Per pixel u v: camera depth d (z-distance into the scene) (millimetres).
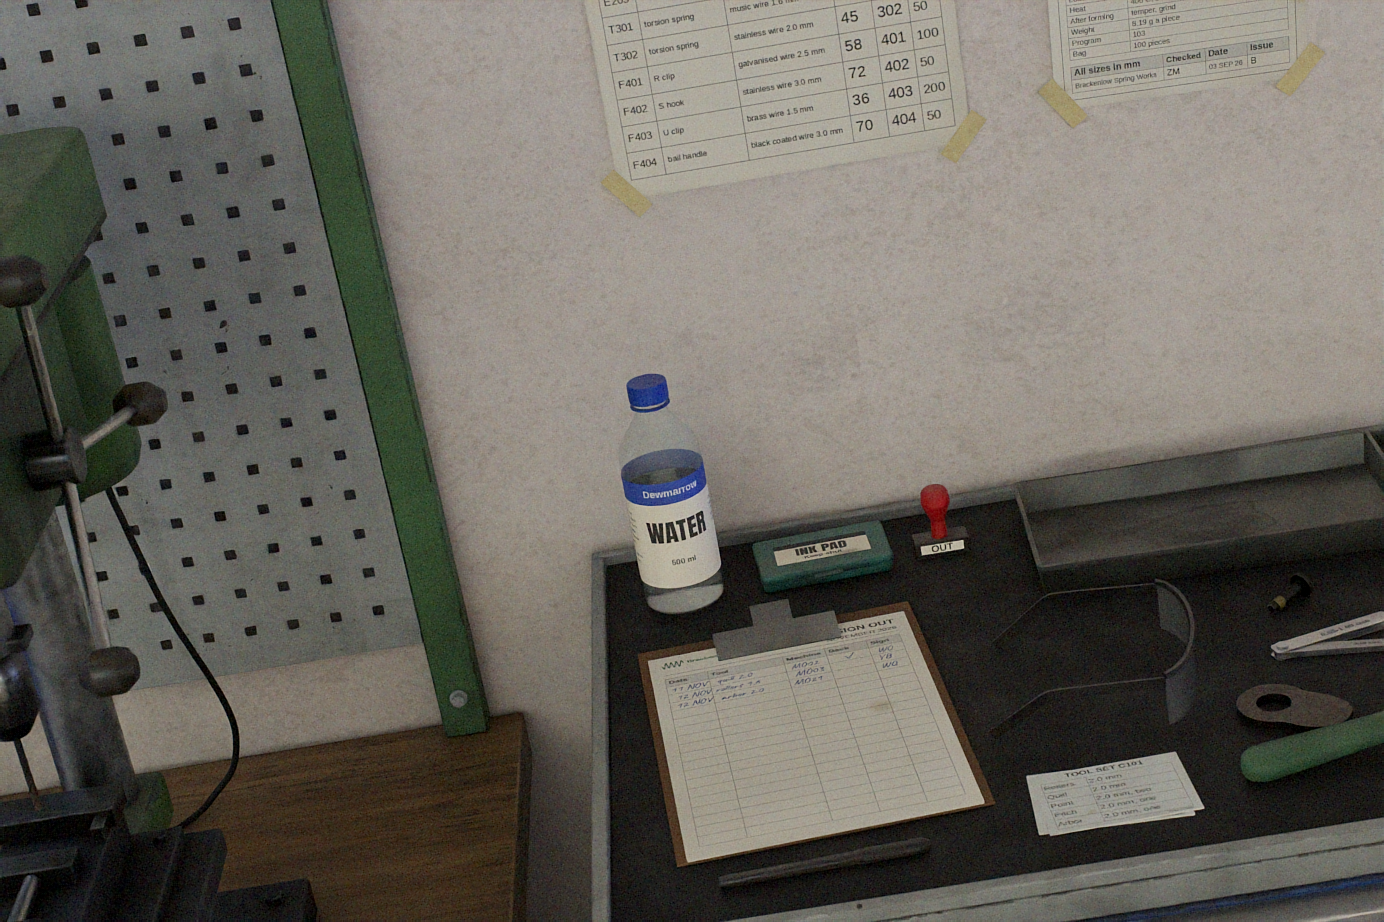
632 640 1958
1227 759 1653
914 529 2059
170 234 1947
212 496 2041
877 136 1980
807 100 1965
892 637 1881
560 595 2141
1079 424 2092
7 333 1505
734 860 1639
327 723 2185
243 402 2008
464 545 2118
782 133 1976
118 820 1672
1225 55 1963
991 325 2052
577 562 2129
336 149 1923
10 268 1461
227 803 2104
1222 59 1964
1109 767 1664
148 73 1893
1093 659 1808
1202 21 1951
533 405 2067
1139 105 1979
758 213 2004
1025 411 2085
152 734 2183
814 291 2034
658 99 1961
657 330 2043
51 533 1697
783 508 2115
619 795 1741
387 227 1998
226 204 1938
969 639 1867
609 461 2091
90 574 1550
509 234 2004
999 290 2040
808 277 2029
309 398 2008
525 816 2059
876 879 1590
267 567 2070
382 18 1927
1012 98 1972
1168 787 1630
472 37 1936
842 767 1717
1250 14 1950
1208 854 1540
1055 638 1846
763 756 1749
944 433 2091
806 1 1932
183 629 2091
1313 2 1949
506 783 2057
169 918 1635
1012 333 2056
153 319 1975
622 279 2024
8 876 1605
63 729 1744
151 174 1926
